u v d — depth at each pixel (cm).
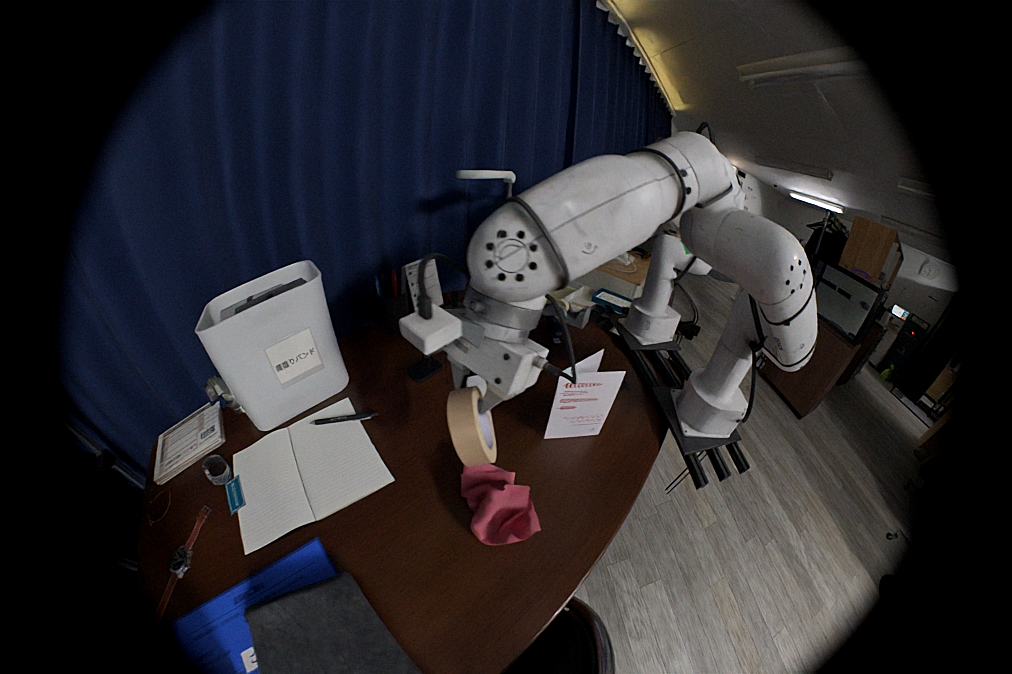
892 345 145.2
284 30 16.7
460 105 57.6
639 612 54.7
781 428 119.8
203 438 28.3
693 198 19.5
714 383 38.6
